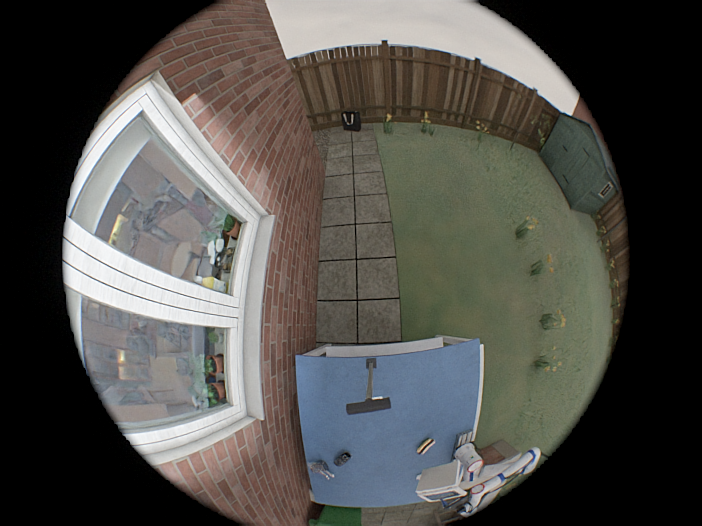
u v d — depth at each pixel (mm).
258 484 270
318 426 760
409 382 806
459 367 776
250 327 766
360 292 1822
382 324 1669
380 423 726
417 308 1668
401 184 2253
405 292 1748
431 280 1744
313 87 2190
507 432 729
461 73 1473
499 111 1881
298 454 778
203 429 290
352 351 1405
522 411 795
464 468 306
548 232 1578
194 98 295
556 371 789
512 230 1740
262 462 422
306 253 1635
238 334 717
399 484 447
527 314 1325
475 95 1807
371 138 2751
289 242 1286
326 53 1531
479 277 1646
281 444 655
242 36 292
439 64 1447
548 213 1677
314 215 1934
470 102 1989
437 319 1589
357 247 2009
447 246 1844
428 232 1943
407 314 1665
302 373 913
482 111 2090
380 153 2554
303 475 676
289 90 1088
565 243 1396
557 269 1348
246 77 529
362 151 2627
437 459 509
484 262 1691
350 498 410
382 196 2217
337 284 1890
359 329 1686
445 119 2605
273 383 822
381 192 2244
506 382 1098
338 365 909
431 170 2287
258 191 871
